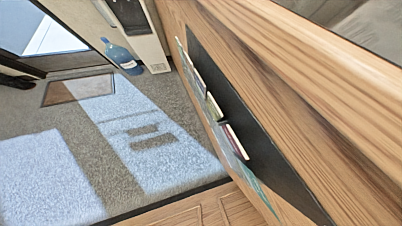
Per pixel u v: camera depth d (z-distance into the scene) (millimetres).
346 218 91
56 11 695
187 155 846
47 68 1157
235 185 638
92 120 961
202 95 292
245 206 466
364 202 75
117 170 779
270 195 216
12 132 884
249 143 202
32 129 902
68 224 635
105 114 994
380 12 68
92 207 676
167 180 760
